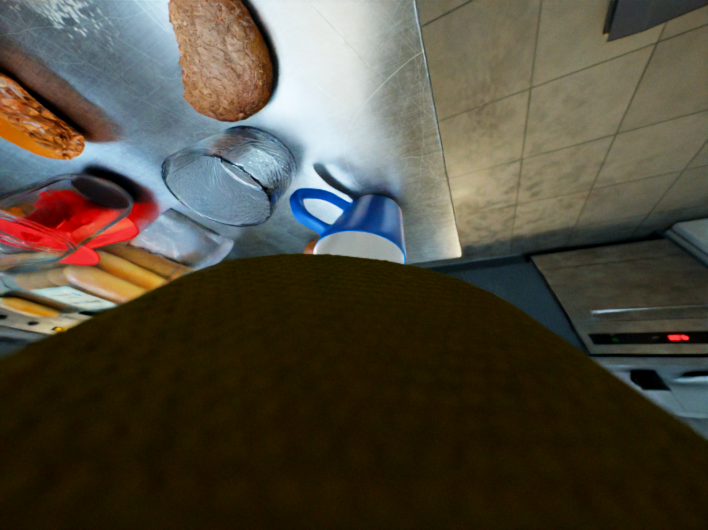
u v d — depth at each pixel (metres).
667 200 1.103
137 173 0.270
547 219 1.266
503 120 0.857
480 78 0.754
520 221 1.294
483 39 0.675
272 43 0.161
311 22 0.151
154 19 0.155
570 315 1.115
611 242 1.387
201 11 0.131
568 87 0.757
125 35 0.163
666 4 0.526
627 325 1.004
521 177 1.055
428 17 0.645
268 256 0.088
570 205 1.172
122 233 0.353
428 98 0.183
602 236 1.348
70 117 0.218
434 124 0.199
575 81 0.743
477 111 0.838
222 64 0.150
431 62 0.729
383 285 0.071
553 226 1.308
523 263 1.426
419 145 0.216
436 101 0.820
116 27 0.160
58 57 0.178
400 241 0.209
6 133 0.205
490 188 1.120
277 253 0.399
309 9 0.146
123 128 0.223
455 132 0.907
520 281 1.350
